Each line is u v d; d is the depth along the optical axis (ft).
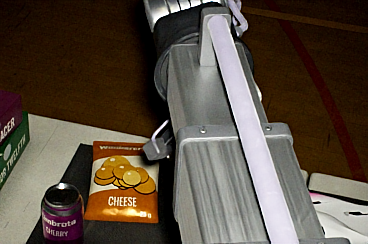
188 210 1.914
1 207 5.131
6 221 5.043
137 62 10.740
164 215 5.125
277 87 10.468
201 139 1.972
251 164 1.747
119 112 9.931
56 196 4.634
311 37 11.385
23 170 5.396
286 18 11.724
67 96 10.121
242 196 1.834
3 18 11.379
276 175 1.719
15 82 10.286
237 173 1.891
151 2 2.568
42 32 11.165
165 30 2.437
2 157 5.166
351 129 9.893
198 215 1.797
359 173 9.296
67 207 4.580
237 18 2.580
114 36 11.176
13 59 10.657
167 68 2.380
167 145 2.947
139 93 10.237
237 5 2.699
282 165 1.919
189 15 2.420
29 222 5.046
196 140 1.972
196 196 1.835
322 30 11.534
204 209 1.798
